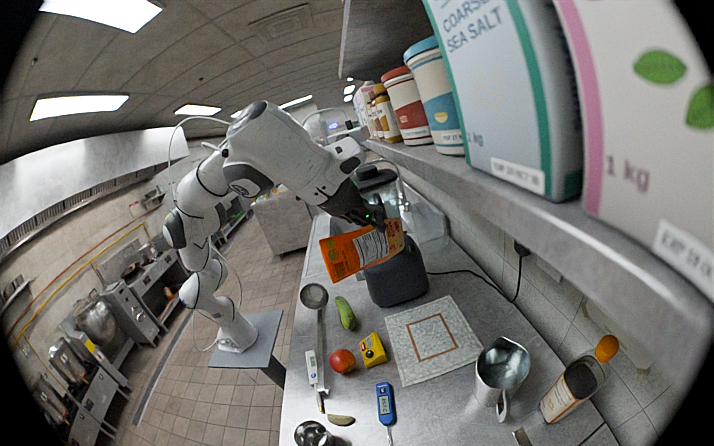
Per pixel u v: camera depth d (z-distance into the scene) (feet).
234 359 2.456
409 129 1.208
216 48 5.207
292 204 9.647
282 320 6.564
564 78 0.227
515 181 0.418
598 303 0.194
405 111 1.162
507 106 0.362
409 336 1.882
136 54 2.955
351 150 1.128
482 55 0.364
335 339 2.090
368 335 2.042
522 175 0.388
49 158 2.025
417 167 0.988
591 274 0.212
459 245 3.089
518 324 1.553
